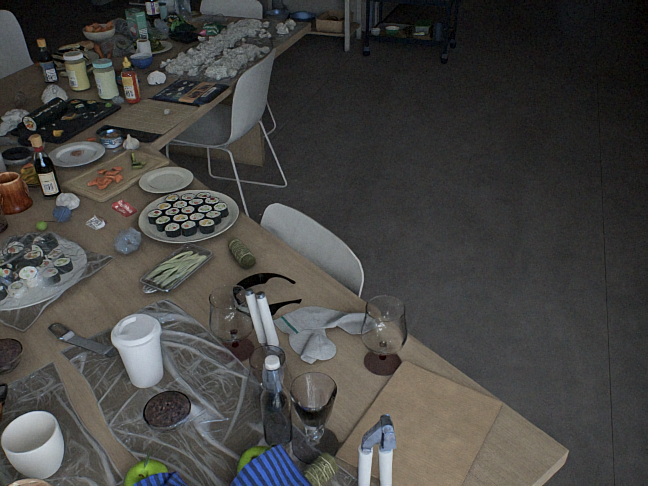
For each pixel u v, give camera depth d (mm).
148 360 1210
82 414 1201
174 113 2394
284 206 1733
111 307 1464
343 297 1483
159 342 1229
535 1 6817
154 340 1191
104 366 1305
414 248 2960
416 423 1168
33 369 1301
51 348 1352
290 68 5103
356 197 3363
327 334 1378
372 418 1179
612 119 4172
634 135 3961
